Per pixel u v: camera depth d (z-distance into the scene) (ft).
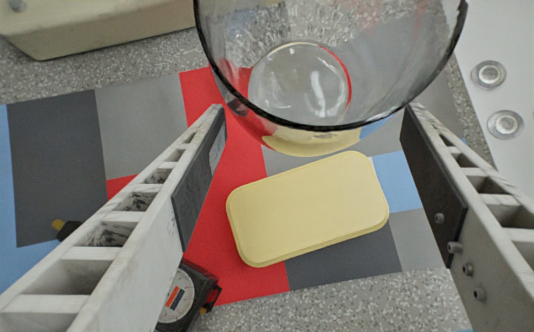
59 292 0.262
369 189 1.127
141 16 1.352
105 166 1.403
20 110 1.466
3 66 1.513
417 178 0.406
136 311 0.265
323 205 1.129
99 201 1.380
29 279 0.243
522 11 2.009
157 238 0.295
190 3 1.340
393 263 1.265
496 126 1.900
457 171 0.327
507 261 0.239
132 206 0.326
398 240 1.276
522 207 0.286
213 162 0.439
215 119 0.458
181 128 1.407
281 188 1.148
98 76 1.480
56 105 1.460
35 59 1.482
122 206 0.313
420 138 0.399
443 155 0.351
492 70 1.949
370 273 1.264
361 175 1.137
